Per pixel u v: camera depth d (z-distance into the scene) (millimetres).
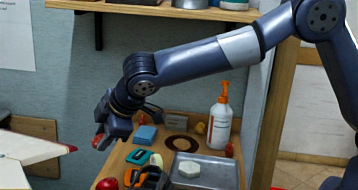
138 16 1162
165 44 1185
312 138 2638
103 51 1226
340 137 2603
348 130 2574
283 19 585
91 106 1315
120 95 649
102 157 1395
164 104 1269
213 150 1121
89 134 1363
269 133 1415
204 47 604
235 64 613
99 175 949
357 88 632
